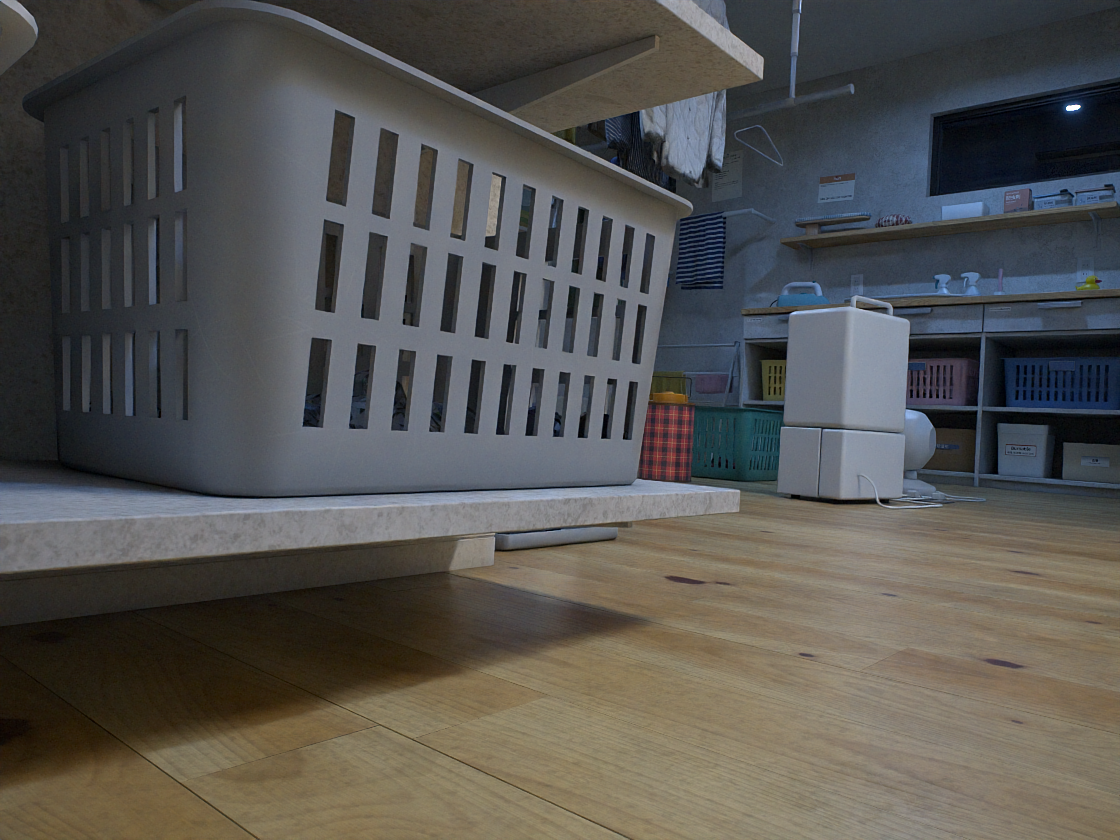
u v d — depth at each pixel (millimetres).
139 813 338
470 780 388
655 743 446
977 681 601
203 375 427
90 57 635
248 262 418
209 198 419
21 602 607
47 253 618
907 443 2794
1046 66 4114
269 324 424
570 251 600
